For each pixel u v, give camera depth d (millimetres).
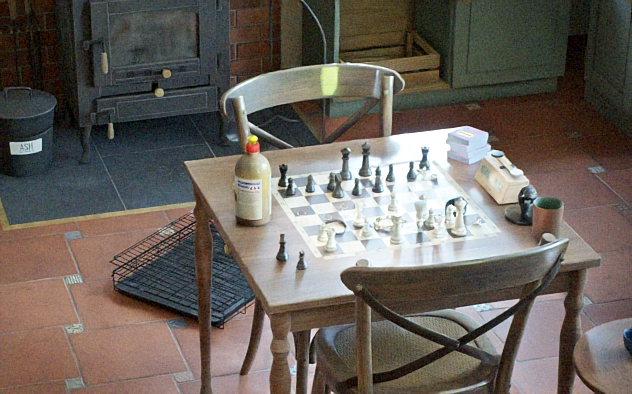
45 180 6102
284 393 3902
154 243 5652
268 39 6749
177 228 5747
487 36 6490
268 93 4609
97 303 5294
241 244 4022
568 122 6483
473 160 4404
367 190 4272
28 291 5373
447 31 6495
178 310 5193
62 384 4872
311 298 3781
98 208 5887
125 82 6064
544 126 6451
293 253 3975
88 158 6228
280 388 3892
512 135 6382
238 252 3987
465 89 6650
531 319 5147
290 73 4619
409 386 3971
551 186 5977
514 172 4168
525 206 4086
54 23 6486
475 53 6512
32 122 6008
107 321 5192
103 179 6099
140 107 6129
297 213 4163
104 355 5011
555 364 4912
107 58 6003
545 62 6608
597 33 6465
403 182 4309
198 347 5041
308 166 4409
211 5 6006
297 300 3775
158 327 5152
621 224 5702
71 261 5548
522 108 6612
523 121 6498
